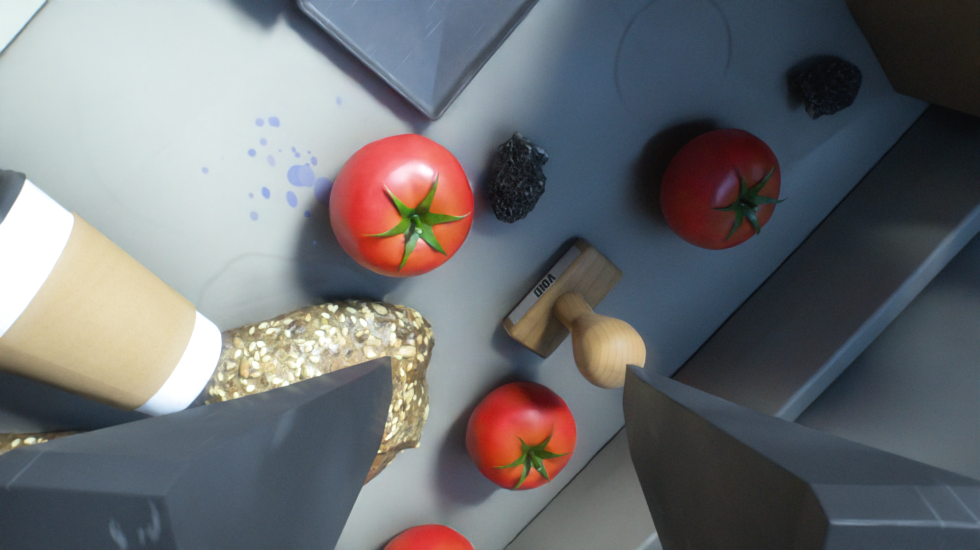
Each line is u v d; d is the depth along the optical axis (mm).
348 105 284
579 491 425
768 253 401
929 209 358
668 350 411
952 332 337
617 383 304
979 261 345
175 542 73
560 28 298
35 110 247
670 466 117
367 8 266
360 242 267
